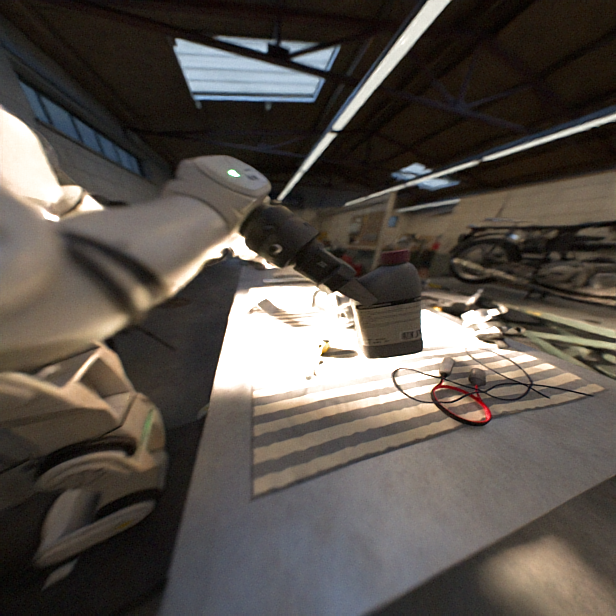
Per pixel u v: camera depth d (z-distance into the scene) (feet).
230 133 10.913
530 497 0.662
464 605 1.648
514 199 10.589
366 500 0.638
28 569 1.464
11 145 0.708
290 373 1.217
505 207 10.989
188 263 0.423
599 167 12.508
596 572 1.841
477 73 8.295
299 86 8.890
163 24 4.909
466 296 4.250
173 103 8.819
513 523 0.598
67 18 5.233
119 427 1.230
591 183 8.191
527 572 1.827
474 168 15.556
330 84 8.729
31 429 1.003
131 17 4.743
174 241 0.387
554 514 2.231
